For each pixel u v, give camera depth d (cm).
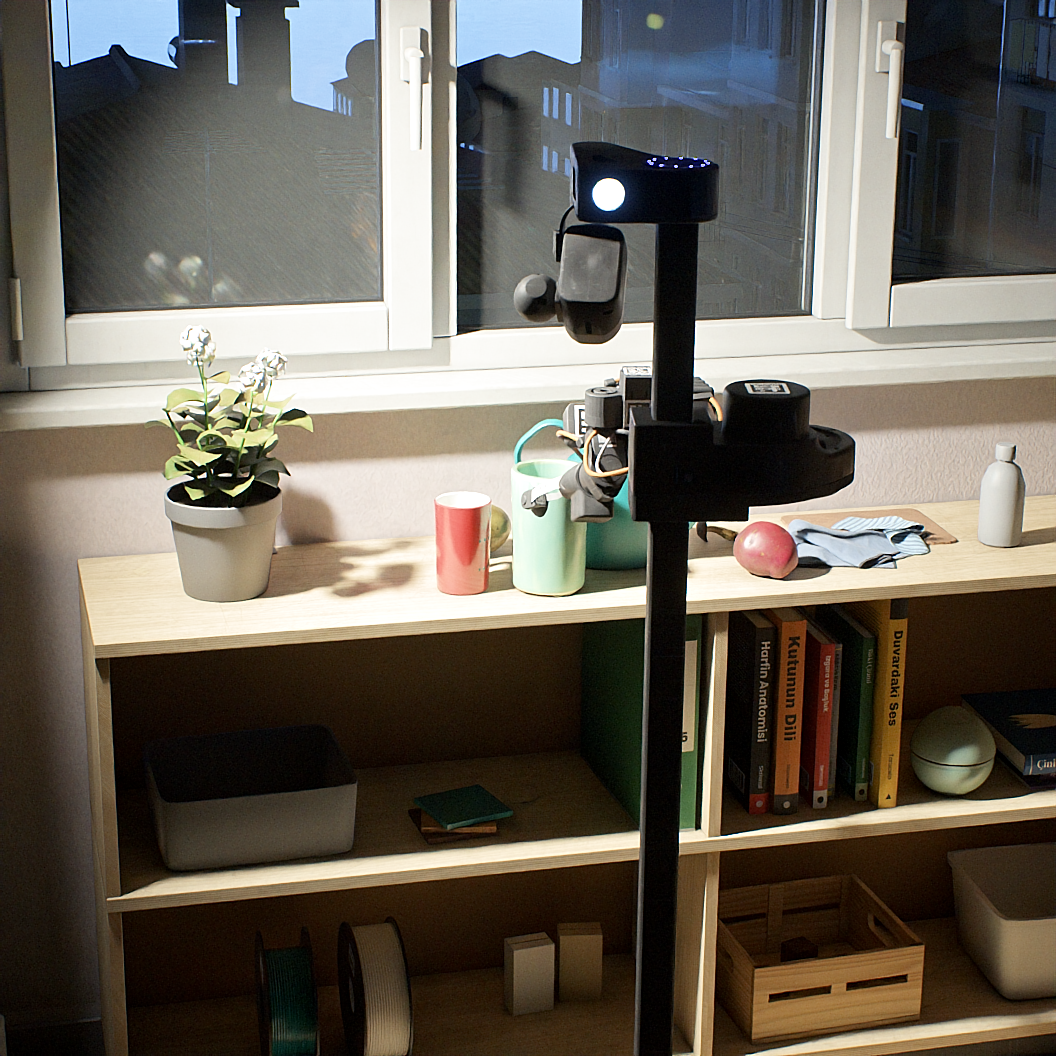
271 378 288.4
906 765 327.8
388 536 316.8
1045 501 336.2
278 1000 302.5
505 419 315.9
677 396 216.9
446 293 313.3
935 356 328.5
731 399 218.4
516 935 339.0
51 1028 325.0
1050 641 346.4
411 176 305.1
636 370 251.5
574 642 327.2
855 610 317.0
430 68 301.5
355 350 310.3
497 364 318.0
